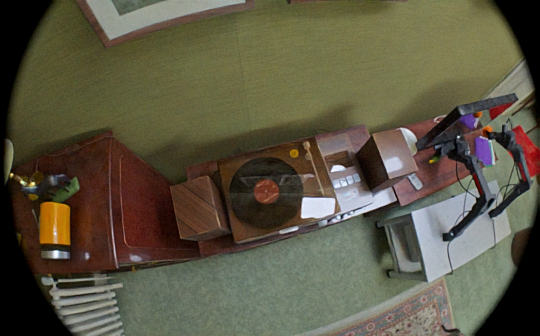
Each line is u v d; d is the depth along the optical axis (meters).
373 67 0.828
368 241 1.722
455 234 1.057
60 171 0.614
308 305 1.535
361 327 1.447
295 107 0.962
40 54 0.364
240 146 1.158
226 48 0.587
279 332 1.451
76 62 0.442
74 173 0.613
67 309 0.860
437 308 1.460
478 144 1.371
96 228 0.552
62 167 0.620
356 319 1.481
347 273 1.628
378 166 0.876
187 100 0.734
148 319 1.438
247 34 0.563
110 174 0.620
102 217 0.565
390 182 0.902
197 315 1.484
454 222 1.211
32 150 0.636
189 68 0.612
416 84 1.029
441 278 1.564
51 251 0.431
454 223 1.208
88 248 0.527
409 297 1.521
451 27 0.669
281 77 0.763
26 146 0.601
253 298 1.554
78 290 1.023
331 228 1.766
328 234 1.748
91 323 0.995
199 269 1.626
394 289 1.562
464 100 1.415
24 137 0.559
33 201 0.566
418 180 1.258
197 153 1.098
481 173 0.913
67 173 0.612
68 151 0.625
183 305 1.509
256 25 0.543
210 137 0.996
